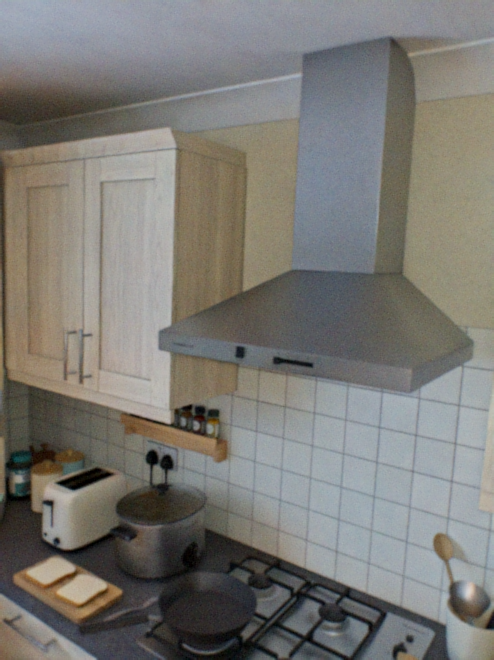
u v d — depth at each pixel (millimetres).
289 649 1296
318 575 1621
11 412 2379
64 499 1666
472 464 1347
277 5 1064
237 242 1664
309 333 1103
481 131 1279
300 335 1105
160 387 1500
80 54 1369
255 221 1666
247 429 1741
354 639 1340
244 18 1127
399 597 1487
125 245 1545
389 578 1500
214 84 1562
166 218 1436
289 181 1587
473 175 1297
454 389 1357
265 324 1176
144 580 1559
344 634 1356
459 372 1347
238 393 1750
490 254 1290
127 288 1555
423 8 1050
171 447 1939
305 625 1384
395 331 1035
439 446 1391
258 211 1657
